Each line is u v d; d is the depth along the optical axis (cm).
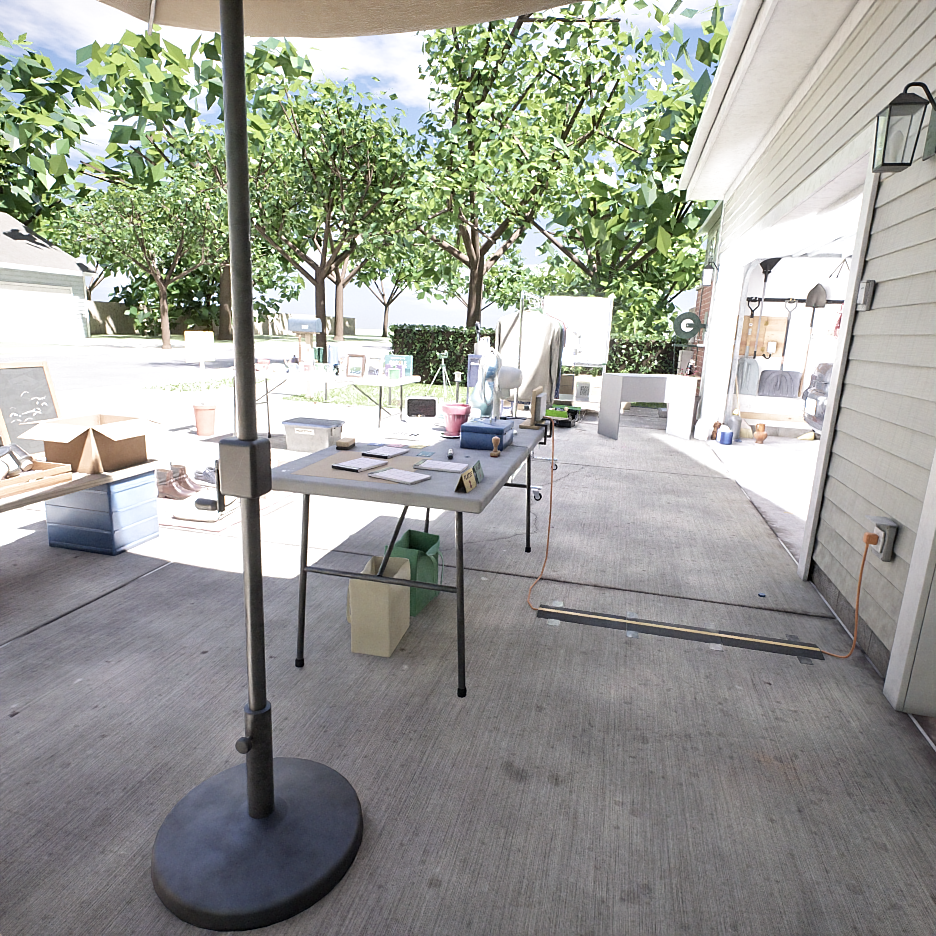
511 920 131.4
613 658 239.7
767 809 165.9
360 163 1490.2
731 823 160.5
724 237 769.5
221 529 362.6
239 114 112.2
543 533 384.7
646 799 167.5
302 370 585.9
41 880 135.8
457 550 199.4
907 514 225.8
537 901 136.1
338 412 863.4
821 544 314.7
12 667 215.7
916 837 158.6
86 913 128.8
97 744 179.2
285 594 282.8
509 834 153.8
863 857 151.7
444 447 254.1
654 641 254.6
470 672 225.5
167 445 594.2
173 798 160.5
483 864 144.9
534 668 230.1
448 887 138.5
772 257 739.0
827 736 197.9
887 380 253.9
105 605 264.4
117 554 319.7
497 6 175.6
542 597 291.9
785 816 163.7
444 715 199.8
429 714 200.0
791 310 781.4
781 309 790.9
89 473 309.0
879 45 299.4
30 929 124.9
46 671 214.2
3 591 273.1
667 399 741.0
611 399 745.6
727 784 174.5
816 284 766.3
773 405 816.6
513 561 335.8
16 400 441.0
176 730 186.8
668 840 154.2
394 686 214.6
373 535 367.1
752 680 228.6
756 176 590.2
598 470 569.7
